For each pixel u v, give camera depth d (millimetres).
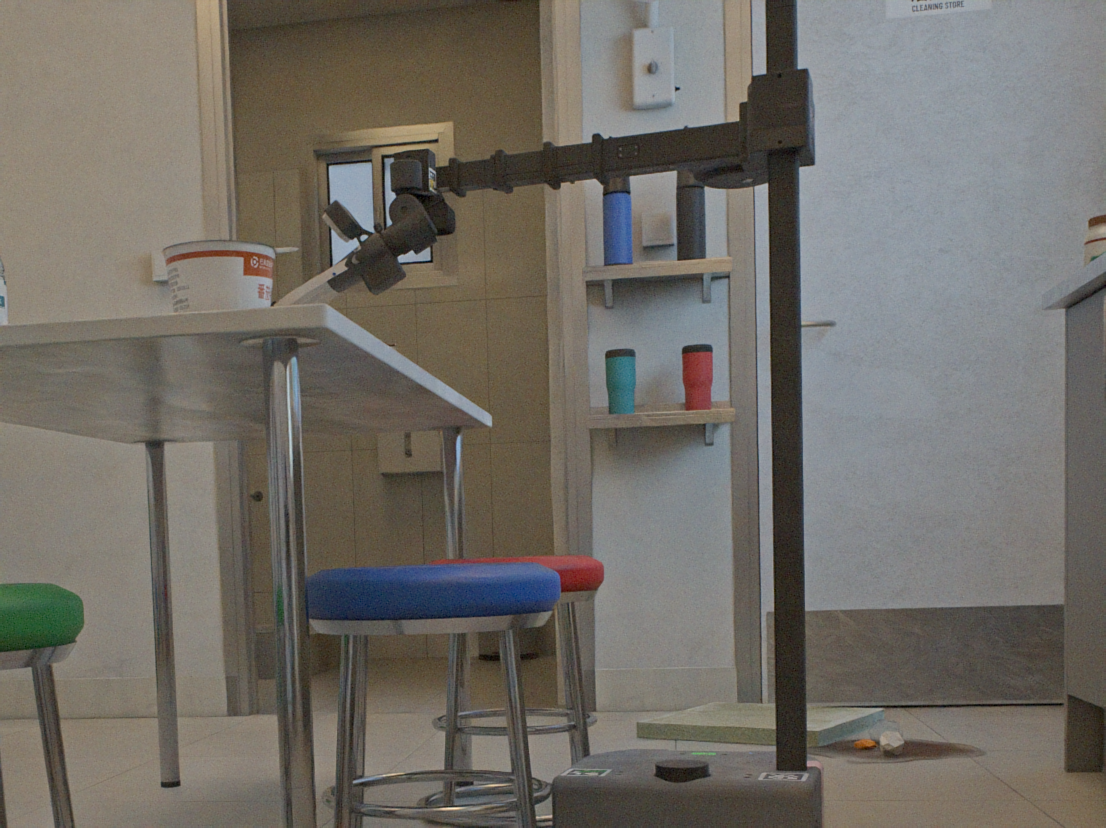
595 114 3905
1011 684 3828
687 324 3906
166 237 4149
